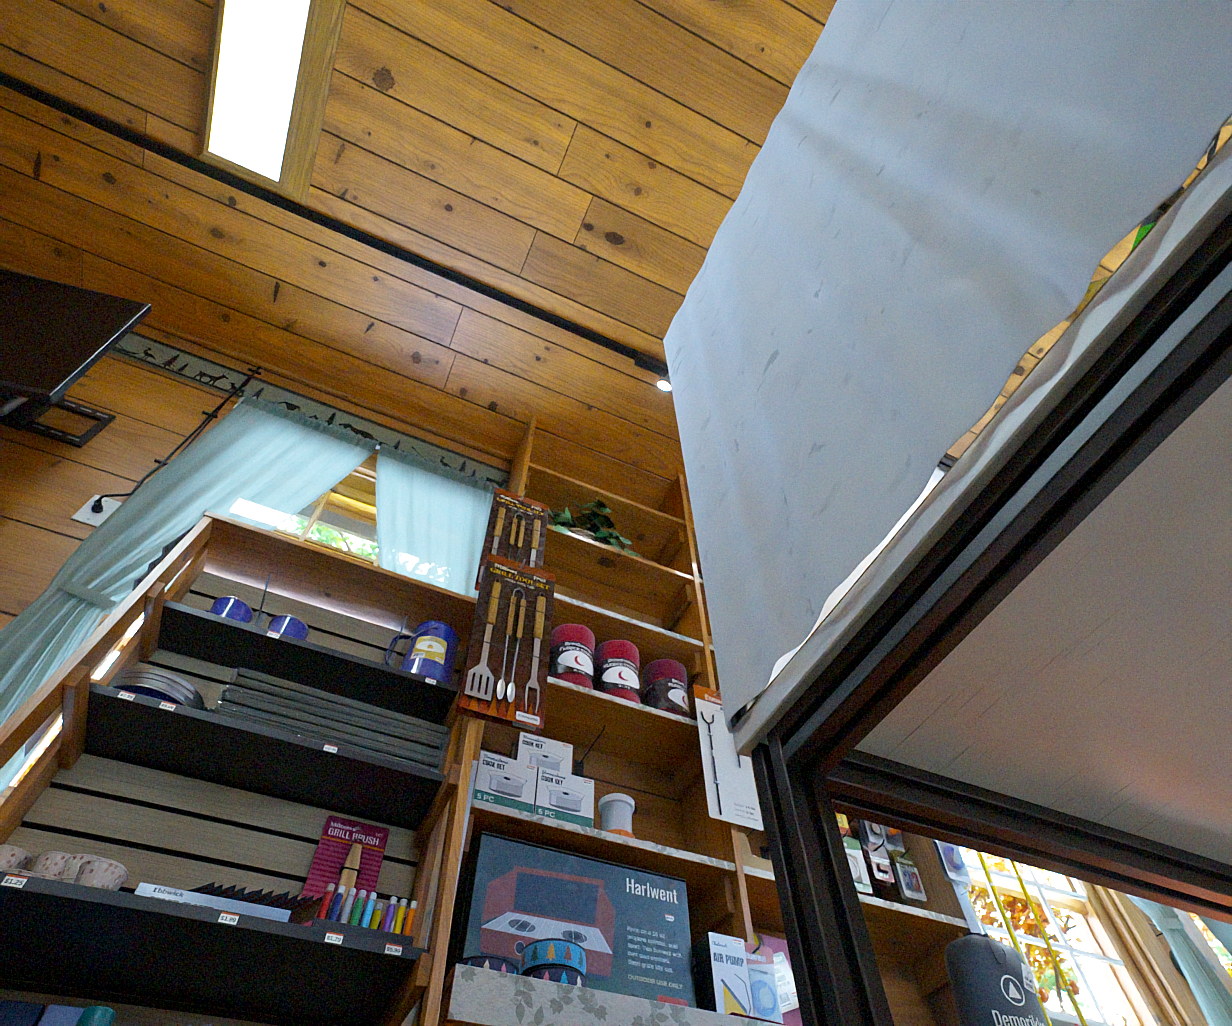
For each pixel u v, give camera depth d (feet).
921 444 1.862
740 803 6.024
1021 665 2.048
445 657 5.870
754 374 3.141
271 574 6.060
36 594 5.657
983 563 1.643
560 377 9.420
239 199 8.131
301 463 7.832
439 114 7.667
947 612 1.729
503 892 4.687
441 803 4.670
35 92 7.485
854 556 1.981
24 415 6.847
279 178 7.673
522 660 5.525
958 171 2.131
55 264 8.528
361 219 8.268
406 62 7.395
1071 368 1.529
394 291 8.750
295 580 6.099
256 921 3.440
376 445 8.627
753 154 7.919
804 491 2.363
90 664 4.291
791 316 3.014
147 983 3.706
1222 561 1.835
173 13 7.155
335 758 4.631
